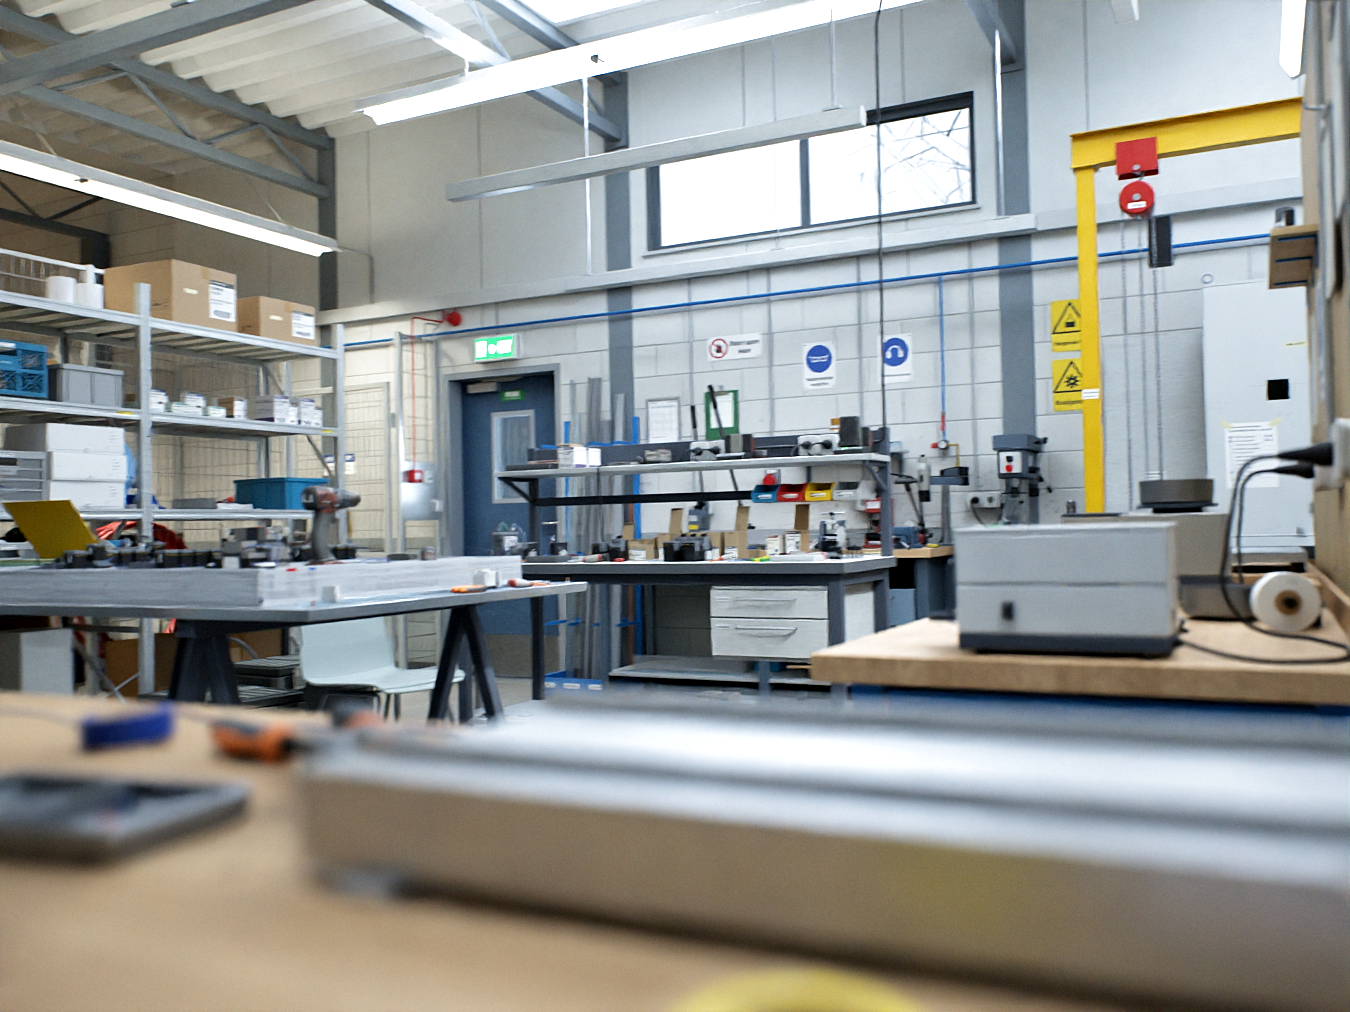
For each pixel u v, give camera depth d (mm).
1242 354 5256
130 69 7063
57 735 785
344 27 6745
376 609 2554
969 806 362
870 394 6693
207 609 2502
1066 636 1518
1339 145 1800
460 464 8180
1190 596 2024
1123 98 6086
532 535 5359
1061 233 6220
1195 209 5871
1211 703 1431
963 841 329
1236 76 5843
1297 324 5157
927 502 6535
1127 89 6077
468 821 407
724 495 4917
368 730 655
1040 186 6273
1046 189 6258
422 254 8197
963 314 6454
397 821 422
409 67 7501
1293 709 1389
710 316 7165
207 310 5594
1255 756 443
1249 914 296
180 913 407
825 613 4102
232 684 2584
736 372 7080
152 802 560
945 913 331
